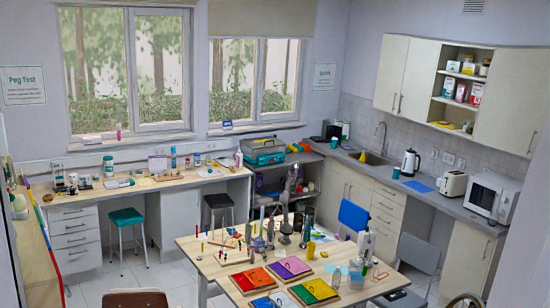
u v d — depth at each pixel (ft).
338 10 18.836
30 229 8.471
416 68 15.606
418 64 15.509
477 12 14.485
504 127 13.331
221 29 16.498
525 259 4.864
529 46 13.093
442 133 16.248
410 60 15.763
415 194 15.419
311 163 20.252
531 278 4.844
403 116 16.437
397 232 16.561
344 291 10.545
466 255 14.236
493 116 13.556
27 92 14.073
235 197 18.660
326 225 20.368
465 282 14.430
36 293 7.092
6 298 6.712
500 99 13.304
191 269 16.869
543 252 4.729
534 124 12.644
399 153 18.103
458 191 15.159
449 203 14.780
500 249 13.532
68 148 15.186
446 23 15.445
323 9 18.449
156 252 17.782
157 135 16.980
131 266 16.803
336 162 18.803
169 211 16.158
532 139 12.629
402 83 16.226
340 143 19.654
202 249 12.170
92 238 15.045
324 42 19.070
